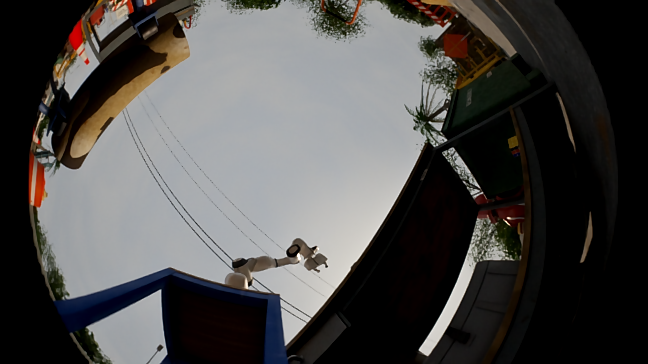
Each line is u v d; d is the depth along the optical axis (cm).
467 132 66.2
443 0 221.0
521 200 58.7
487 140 69.7
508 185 73.0
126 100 36.8
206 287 35.9
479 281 29.1
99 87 20.0
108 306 8.4
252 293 41.5
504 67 58.4
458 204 91.2
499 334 11.3
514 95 43.0
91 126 23.7
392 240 65.2
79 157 22.0
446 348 21.8
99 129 29.2
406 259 70.5
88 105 18.3
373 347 42.6
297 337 50.2
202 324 34.2
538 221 17.2
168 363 19.2
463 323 24.0
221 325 36.2
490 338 15.1
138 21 16.5
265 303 39.7
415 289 68.1
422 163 88.0
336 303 57.2
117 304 11.0
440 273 74.7
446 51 413.7
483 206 86.0
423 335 59.1
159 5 44.5
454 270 76.2
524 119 32.2
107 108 28.4
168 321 28.0
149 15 18.4
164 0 46.8
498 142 64.8
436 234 79.4
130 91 35.7
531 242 16.8
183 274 37.1
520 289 13.6
